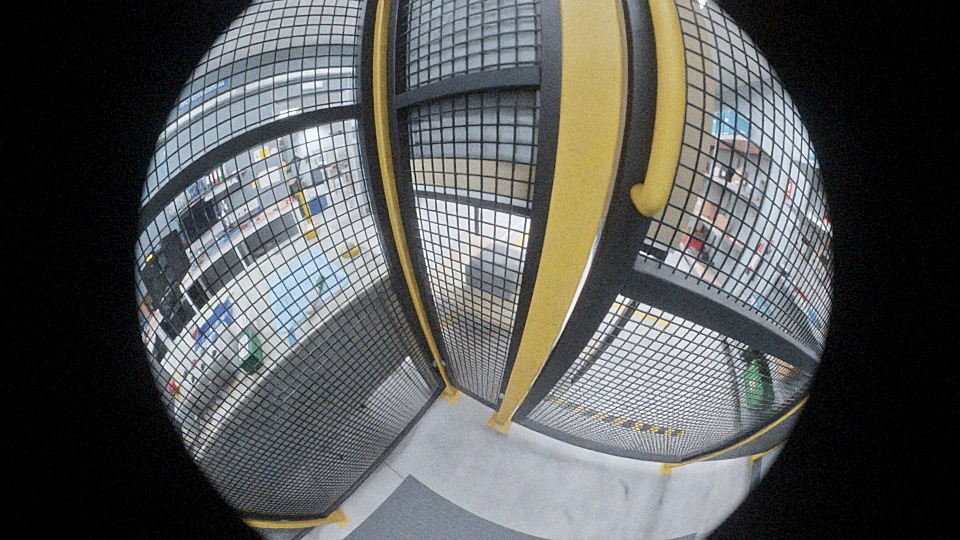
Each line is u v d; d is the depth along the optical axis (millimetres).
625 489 353
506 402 522
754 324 73
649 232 389
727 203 1224
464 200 665
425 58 163
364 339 443
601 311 204
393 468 528
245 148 78
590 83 95
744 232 907
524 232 228
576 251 182
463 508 405
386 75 178
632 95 86
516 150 193
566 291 212
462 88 156
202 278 636
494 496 460
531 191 514
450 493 466
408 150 261
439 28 127
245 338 177
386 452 494
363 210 2877
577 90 103
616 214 146
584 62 85
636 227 141
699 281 131
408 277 393
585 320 223
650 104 81
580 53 81
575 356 266
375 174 261
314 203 3142
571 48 81
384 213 305
